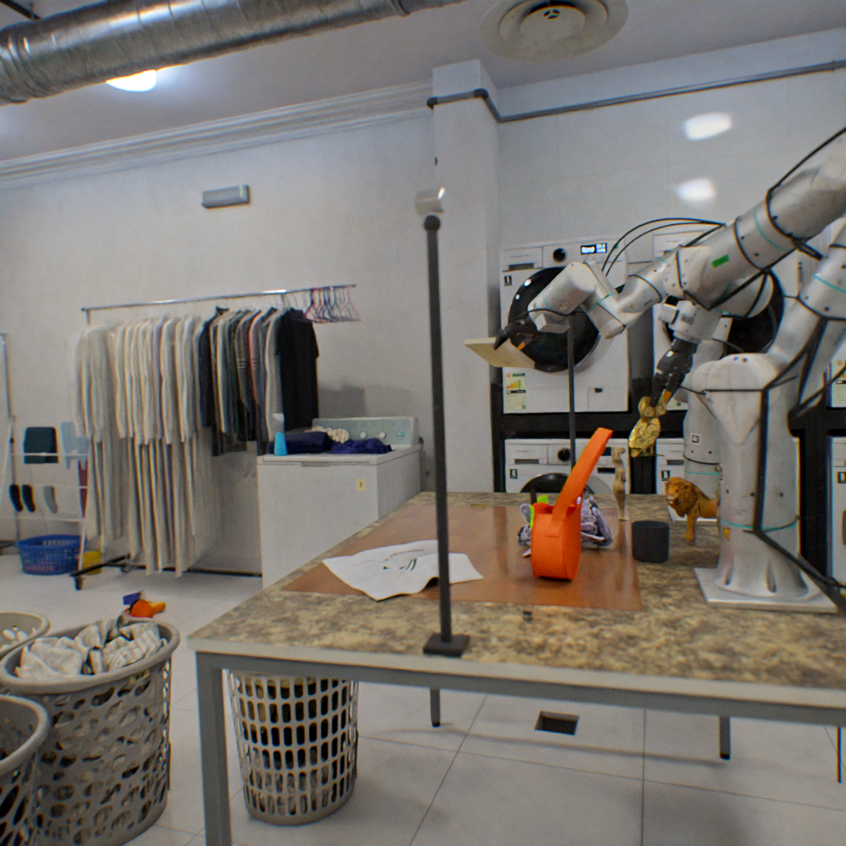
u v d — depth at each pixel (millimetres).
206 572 4274
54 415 5225
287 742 1944
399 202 4195
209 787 1115
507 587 1300
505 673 954
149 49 2477
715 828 1874
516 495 2326
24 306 5256
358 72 3673
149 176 4795
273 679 1885
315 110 4114
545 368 3142
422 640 1051
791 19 3278
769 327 2761
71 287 5090
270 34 2366
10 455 5288
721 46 3525
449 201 3659
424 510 2109
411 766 2230
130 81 3532
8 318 5318
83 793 1863
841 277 1085
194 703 2733
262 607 1236
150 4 2394
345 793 2038
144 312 4884
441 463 994
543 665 944
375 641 1054
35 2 2912
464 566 1381
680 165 3649
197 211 4682
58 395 5199
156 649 1985
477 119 3581
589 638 1035
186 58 2513
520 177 3933
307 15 2275
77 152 4674
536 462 3337
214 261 4662
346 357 4379
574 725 2526
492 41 2162
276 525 3477
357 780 2162
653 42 3457
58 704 1893
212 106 4046
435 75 3641
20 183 5166
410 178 4161
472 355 3671
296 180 4418
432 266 978
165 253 4792
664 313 1516
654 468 3790
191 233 4710
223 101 3981
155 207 4795
